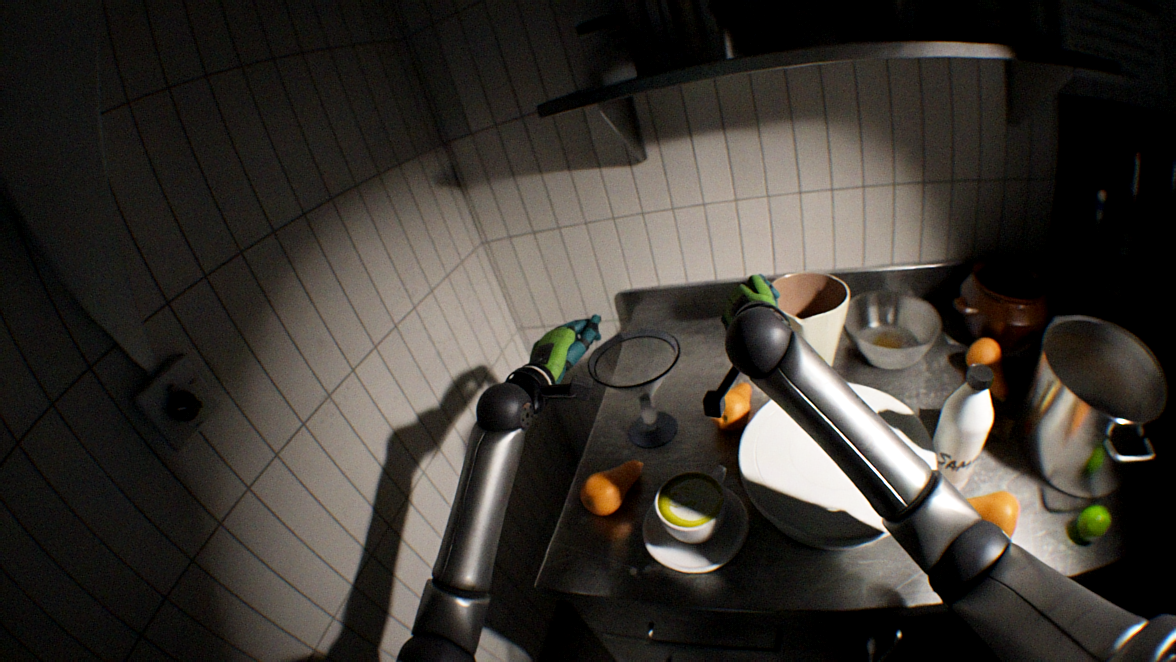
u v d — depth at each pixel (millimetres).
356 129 726
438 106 919
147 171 378
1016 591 193
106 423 326
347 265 712
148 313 391
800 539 509
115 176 336
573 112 855
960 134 627
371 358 753
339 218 696
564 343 644
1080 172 530
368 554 686
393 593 720
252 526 496
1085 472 338
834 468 511
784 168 798
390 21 787
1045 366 409
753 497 521
